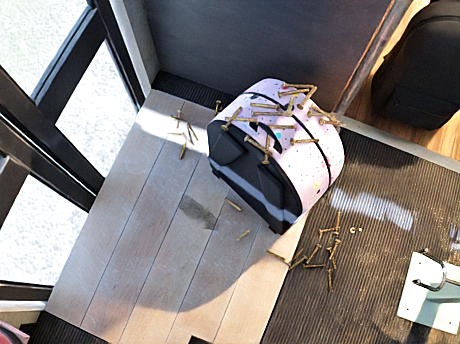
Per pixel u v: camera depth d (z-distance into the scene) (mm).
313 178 838
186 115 1302
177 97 1320
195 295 1140
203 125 1292
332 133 828
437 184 1237
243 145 838
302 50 966
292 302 1135
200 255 1173
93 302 1131
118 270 1159
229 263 1167
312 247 1180
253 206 1177
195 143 1274
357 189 1232
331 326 1114
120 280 1151
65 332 1104
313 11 827
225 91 1318
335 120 800
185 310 1128
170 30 1104
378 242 1184
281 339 1104
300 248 1180
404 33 1057
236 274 1158
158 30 1127
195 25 1039
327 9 805
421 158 1262
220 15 961
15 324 989
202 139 1278
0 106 701
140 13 1048
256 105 828
